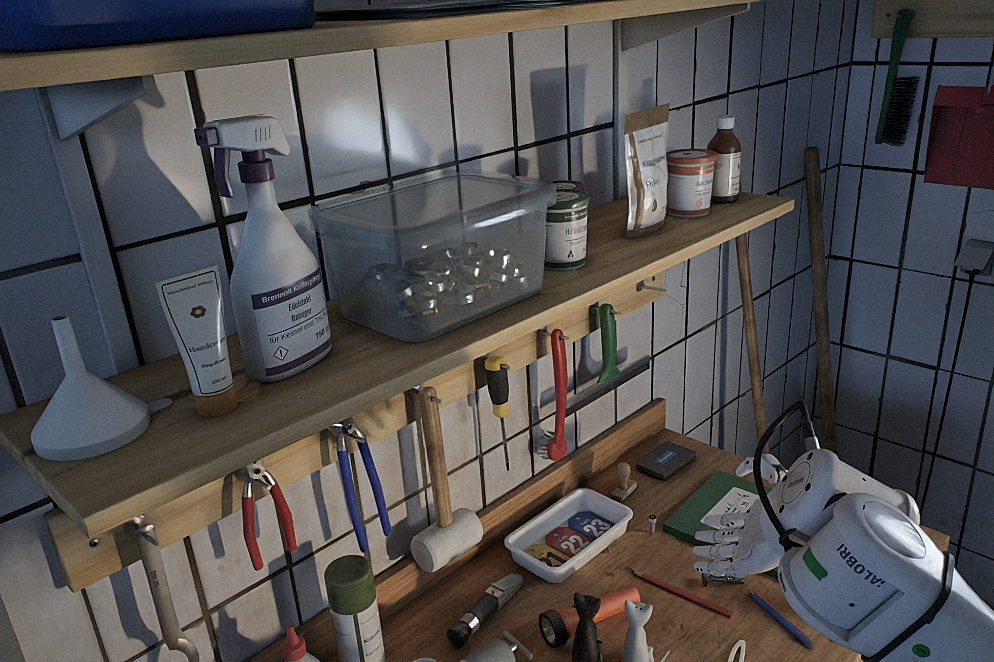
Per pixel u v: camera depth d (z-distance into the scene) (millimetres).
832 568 633
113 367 892
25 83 541
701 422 1931
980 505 2149
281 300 820
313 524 1157
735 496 1493
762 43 1707
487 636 1232
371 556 1255
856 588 624
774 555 793
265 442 743
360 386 825
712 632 1213
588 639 1150
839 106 2037
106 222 860
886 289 2138
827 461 693
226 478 1011
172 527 975
